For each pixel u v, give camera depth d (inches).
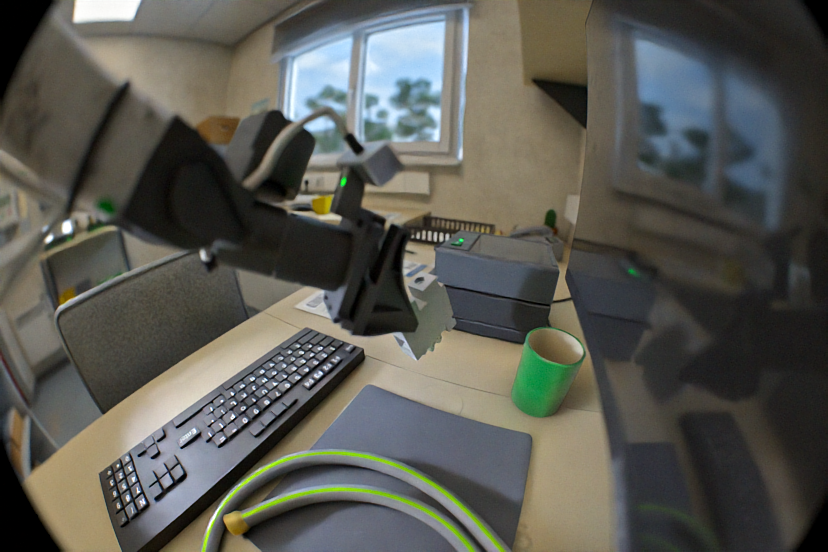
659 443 2.02
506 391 13.07
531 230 39.43
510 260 15.59
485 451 9.42
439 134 49.15
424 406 11.86
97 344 6.51
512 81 40.20
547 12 15.36
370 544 5.42
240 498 5.49
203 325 15.63
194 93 53.73
